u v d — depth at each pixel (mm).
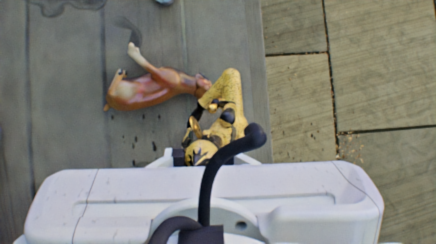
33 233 175
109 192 210
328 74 1361
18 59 470
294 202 202
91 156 464
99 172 231
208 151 271
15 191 461
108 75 470
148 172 230
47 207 194
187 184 217
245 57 472
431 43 1371
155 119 467
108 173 229
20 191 461
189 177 225
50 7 474
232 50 472
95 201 203
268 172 228
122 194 208
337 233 175
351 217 173
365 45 1368
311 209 175
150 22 474
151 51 472
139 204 203
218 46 473
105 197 205
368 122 1352
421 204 1338
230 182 219
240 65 471
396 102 1357
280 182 218
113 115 467
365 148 1349
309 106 1354
